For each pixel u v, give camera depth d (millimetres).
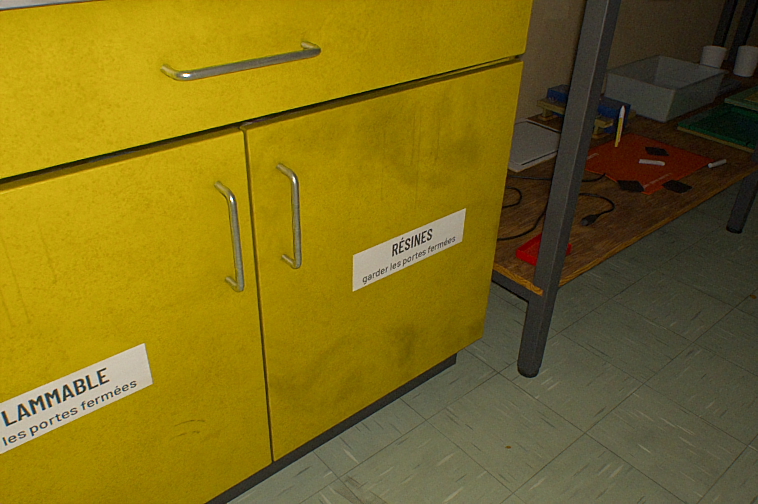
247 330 923
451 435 1290
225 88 737
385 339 1160
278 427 1065
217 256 831
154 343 824
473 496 1169
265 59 710
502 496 1170
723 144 2023
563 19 2147
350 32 819
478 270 1269
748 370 1481
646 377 1451
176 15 664
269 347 969
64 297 716
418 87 943
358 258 1015
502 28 1008
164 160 725
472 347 1523
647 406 1374
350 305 1053
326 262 971
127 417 847
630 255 1898
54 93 619
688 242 1972
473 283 1277
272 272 907
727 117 2199
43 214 662
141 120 687
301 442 1125
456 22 936
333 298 1017
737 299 1721
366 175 948
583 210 1616
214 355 902
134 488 910
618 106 2024
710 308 1683
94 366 779
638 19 2459
